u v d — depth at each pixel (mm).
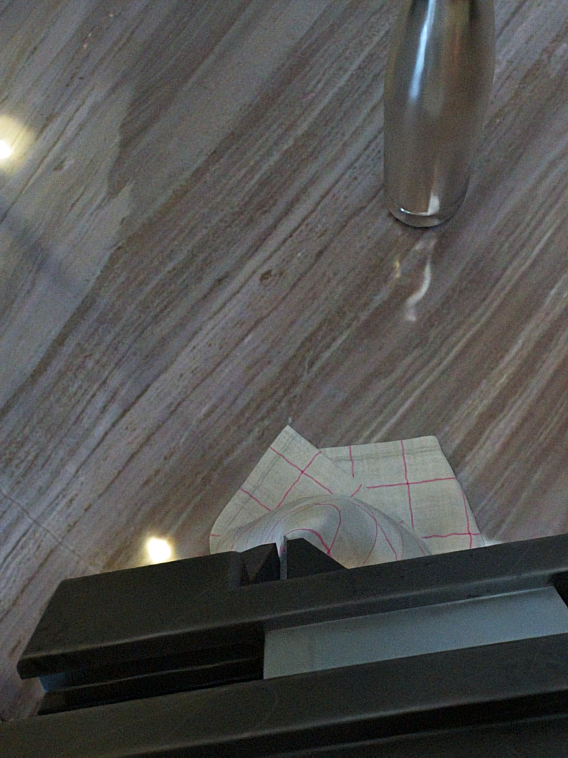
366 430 461
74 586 94
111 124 582
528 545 82
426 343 472
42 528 483
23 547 481
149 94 584
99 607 88
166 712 68
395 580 81
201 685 83
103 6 625
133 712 69
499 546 83
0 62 627
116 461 488
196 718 66
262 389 484
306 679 68
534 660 65
